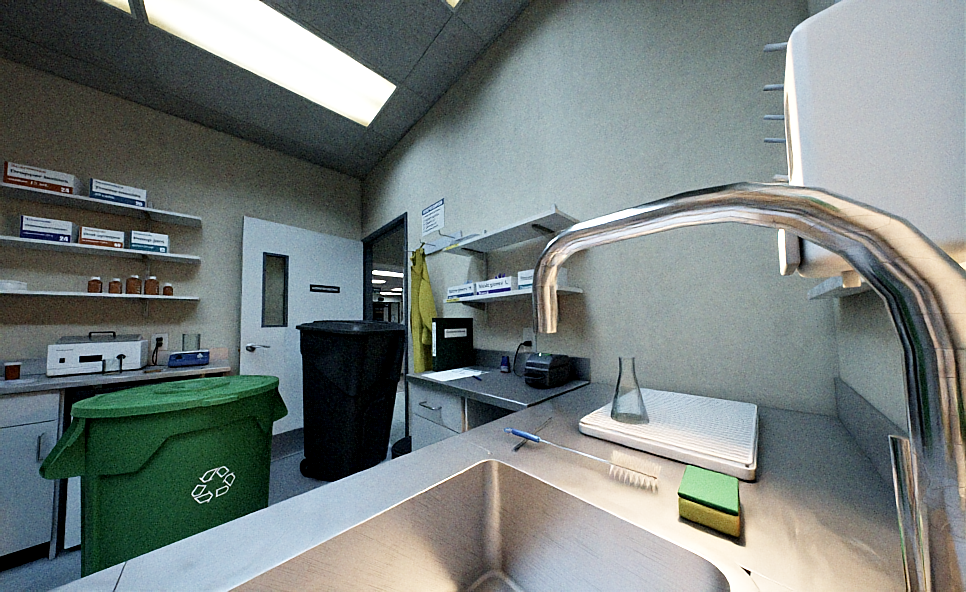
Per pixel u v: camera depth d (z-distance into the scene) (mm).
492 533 509
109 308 1895
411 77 1864
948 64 187
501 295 1249
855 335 550
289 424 2447
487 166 1657
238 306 2360
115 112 1955
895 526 333
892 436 155
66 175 1668
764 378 797
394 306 16049
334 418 1993
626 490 415
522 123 1468
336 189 2959
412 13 1487
